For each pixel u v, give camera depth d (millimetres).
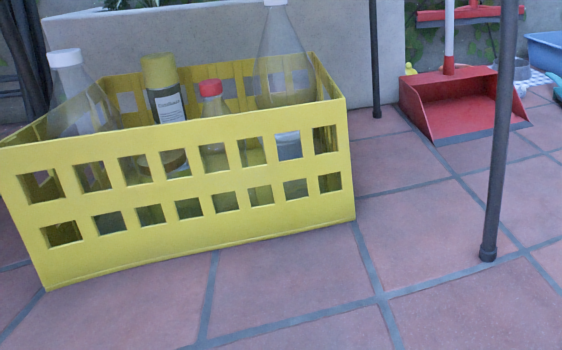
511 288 393
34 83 595
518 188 585
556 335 334
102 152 375
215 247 456
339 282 412
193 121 405
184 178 418
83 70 696
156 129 391
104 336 343
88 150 369
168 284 400
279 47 824
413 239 483
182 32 745
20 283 410
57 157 360
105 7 764
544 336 334
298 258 449
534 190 576
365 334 345
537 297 378
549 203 540
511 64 358
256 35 800
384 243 477
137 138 386
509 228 493
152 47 731
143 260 426
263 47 812
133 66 728
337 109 466
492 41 1281
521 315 358
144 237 418
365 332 347
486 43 1283
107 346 334
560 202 540
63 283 398
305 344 334
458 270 425
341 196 504
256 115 431
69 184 371
